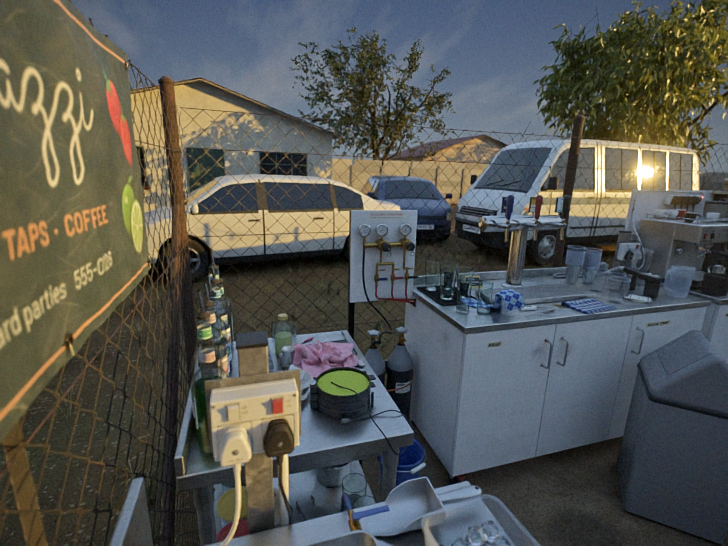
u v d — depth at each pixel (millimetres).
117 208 723
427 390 2026
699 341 1685
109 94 712
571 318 1792
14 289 397
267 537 716
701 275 2386
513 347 1736
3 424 361
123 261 740
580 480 1994
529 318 1743
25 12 449
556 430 1960
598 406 2014
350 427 999
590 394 1972
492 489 1922
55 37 511
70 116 548
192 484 838
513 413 1838
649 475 1721
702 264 2500
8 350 379
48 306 470
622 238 2558
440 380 1881
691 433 1612
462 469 1827
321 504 1264
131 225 816
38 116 473
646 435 1694
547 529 1712
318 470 1329
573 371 1892
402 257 2036
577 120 2401
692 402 1588
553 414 1924
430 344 1965
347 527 741
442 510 720
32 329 428
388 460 1020
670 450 1662
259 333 695
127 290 762
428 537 725
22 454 454
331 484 1327
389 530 733
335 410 1052
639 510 1772
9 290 388
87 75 607
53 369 472
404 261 2003
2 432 358
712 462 1599
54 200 496
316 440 948
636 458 1740
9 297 388
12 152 402
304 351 1305
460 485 848
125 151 786
